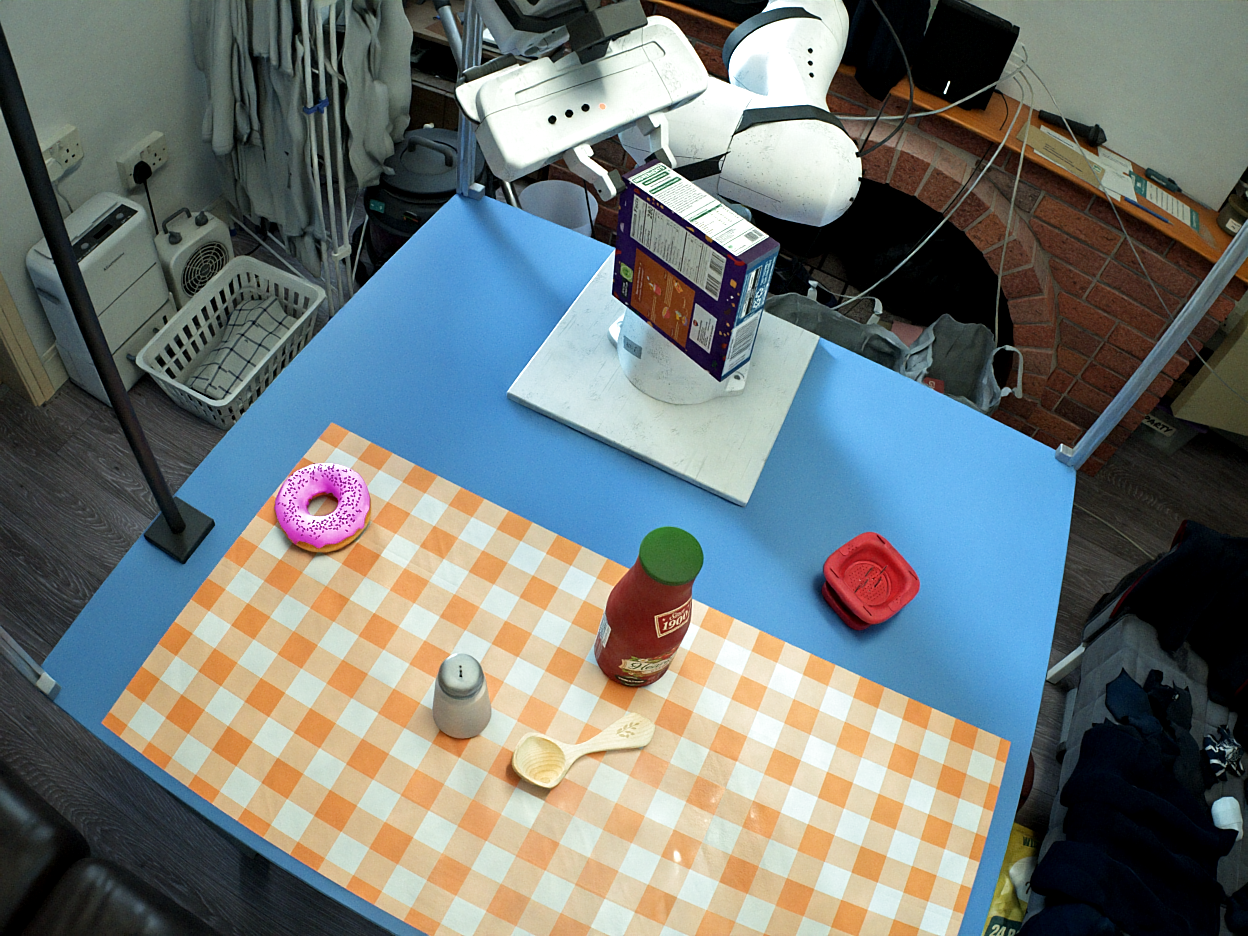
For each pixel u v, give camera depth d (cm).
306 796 75.8
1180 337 93.2
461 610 89.8
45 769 146.9
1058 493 112.2
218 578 86.9
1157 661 157.5
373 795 77.1
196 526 88.6
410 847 74.9
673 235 65.5
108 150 182.6
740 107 81.1
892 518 105.3
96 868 103.0
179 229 206.6
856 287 255.0
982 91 174.3
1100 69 175.6
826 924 75.9
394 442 100.5
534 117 62.3
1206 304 88.3
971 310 242.0
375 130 193.6
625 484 102.2
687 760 84.1
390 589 89.8
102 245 170.7
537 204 235.7
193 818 149.2
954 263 231.7
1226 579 144.6
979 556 104.0
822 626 95.3
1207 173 178.9
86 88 165.9
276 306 213.6
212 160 222.4
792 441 109.8
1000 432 116.9
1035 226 192.7
